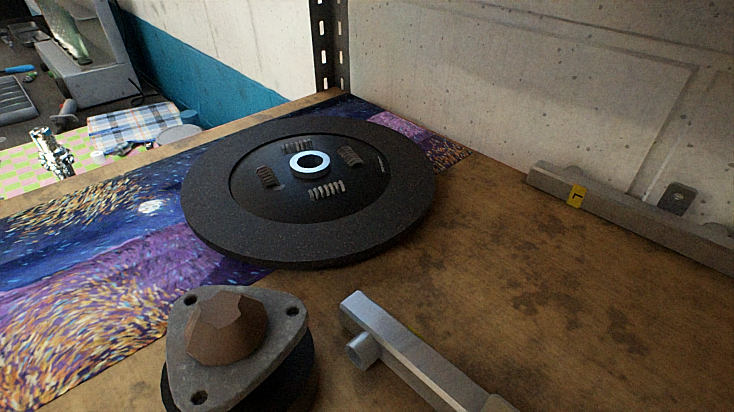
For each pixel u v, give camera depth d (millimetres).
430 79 488
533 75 390
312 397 225
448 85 472
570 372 241
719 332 262
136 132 1118
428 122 523
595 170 386
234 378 183
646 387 234
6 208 362
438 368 219
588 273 302
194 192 351
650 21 304
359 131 438
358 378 238
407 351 227
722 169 312
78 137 1110
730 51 278
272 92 813
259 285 293
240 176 367
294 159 372
